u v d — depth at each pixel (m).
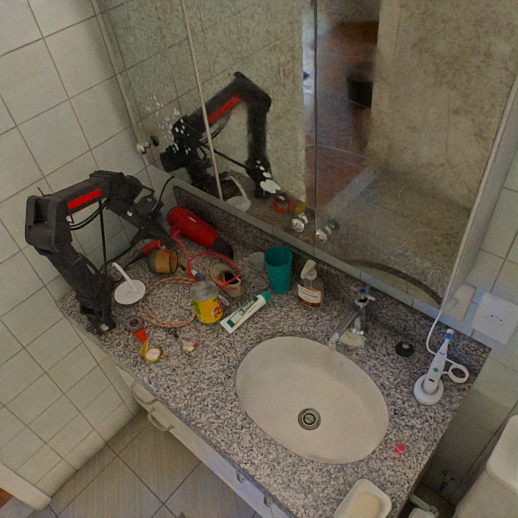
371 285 1.217
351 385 1.280
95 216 1.283
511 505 1.069
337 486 0.983
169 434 1.995
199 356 1.235
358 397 1.269
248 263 1.449
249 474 1.020
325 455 1.194
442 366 1.002
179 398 1.158
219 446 1.066
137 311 1.361
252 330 1.275
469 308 1.031
